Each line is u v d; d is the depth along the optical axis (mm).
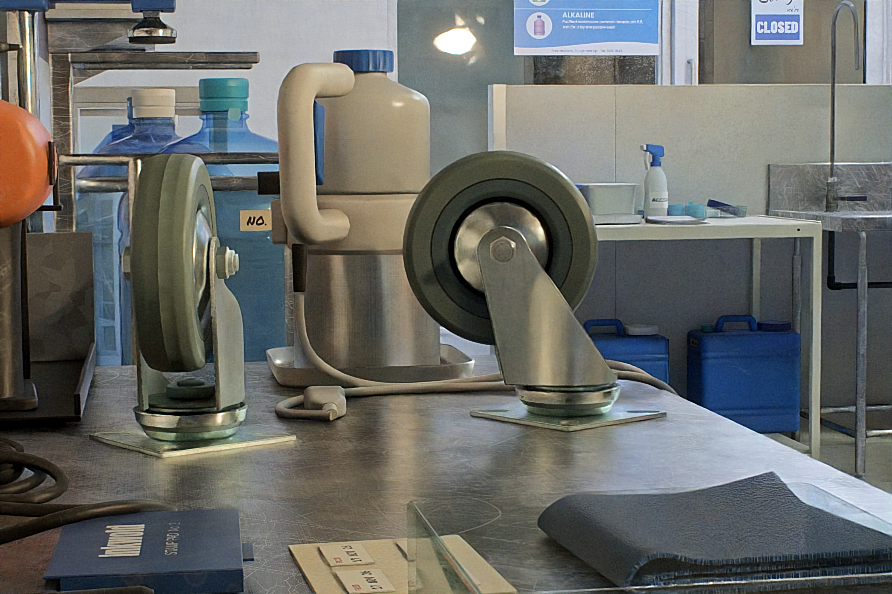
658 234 5145
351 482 893
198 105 5440
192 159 960
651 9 6951
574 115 5654
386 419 1101
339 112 1253
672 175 5728
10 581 693
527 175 1079
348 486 882
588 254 1084
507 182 1080
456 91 8892
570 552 734
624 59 9135
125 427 1078
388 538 763
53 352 1361
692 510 754
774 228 5205
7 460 879
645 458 954
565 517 736
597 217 5208
